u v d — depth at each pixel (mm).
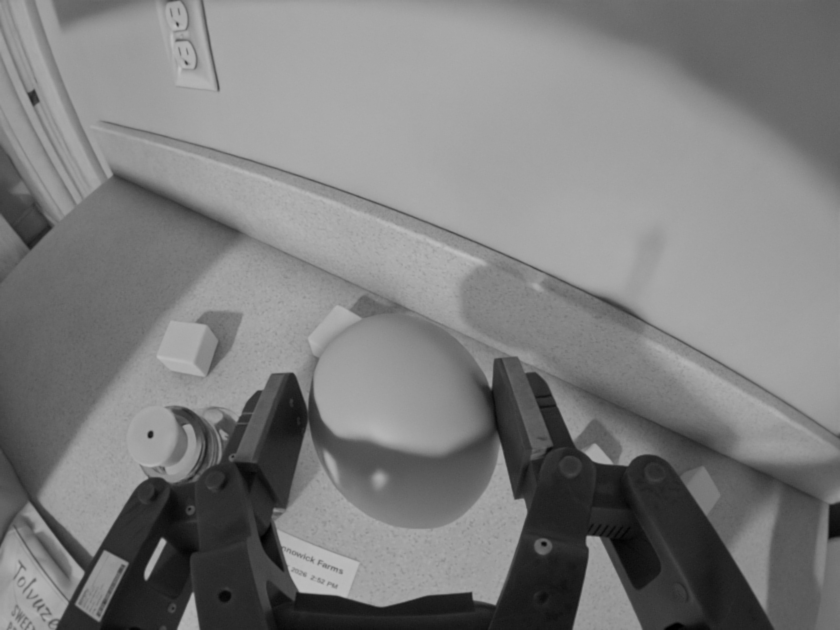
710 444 277
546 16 133
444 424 92
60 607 134
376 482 91
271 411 91
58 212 1074
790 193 122
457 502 96
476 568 226
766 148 117
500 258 260
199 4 188
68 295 319
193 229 388
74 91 356
